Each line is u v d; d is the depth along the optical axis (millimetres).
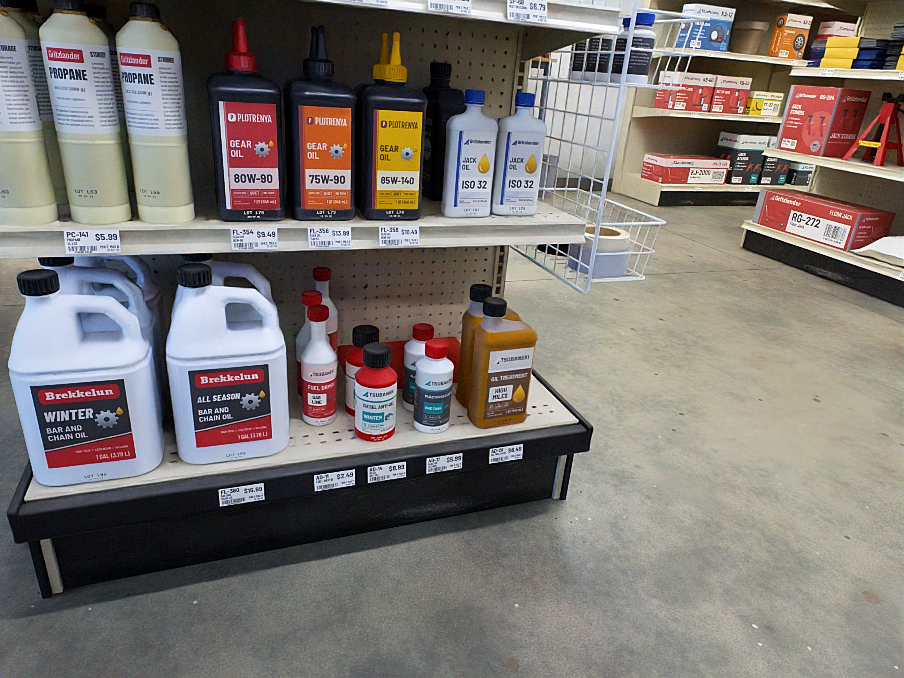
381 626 941
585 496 1272
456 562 1075
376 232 959
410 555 1082
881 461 1481
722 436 1532
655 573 1086
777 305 2514
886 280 2659
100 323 933
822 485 1371
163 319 1125
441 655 903
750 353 2032
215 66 1078
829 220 2880
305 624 935
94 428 857
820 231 2927
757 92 4373
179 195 860
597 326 2152
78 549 937
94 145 797
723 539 1182
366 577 1029
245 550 1044
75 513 854
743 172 4531
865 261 2717
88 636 888
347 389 1098
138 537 964
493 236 1031
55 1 747
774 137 4491
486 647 921
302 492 967
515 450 1089
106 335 883
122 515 877
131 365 848
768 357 2012
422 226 979
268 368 918
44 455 851
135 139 818
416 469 1028
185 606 948
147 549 978
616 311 2306
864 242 2841
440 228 993
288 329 1319
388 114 912
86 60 760
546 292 2448
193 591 976
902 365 2034
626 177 4622
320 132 891
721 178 4481
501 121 1023
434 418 1063
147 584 982
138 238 845
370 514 1106
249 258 1230
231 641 898
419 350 1092
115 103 812
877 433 1604
